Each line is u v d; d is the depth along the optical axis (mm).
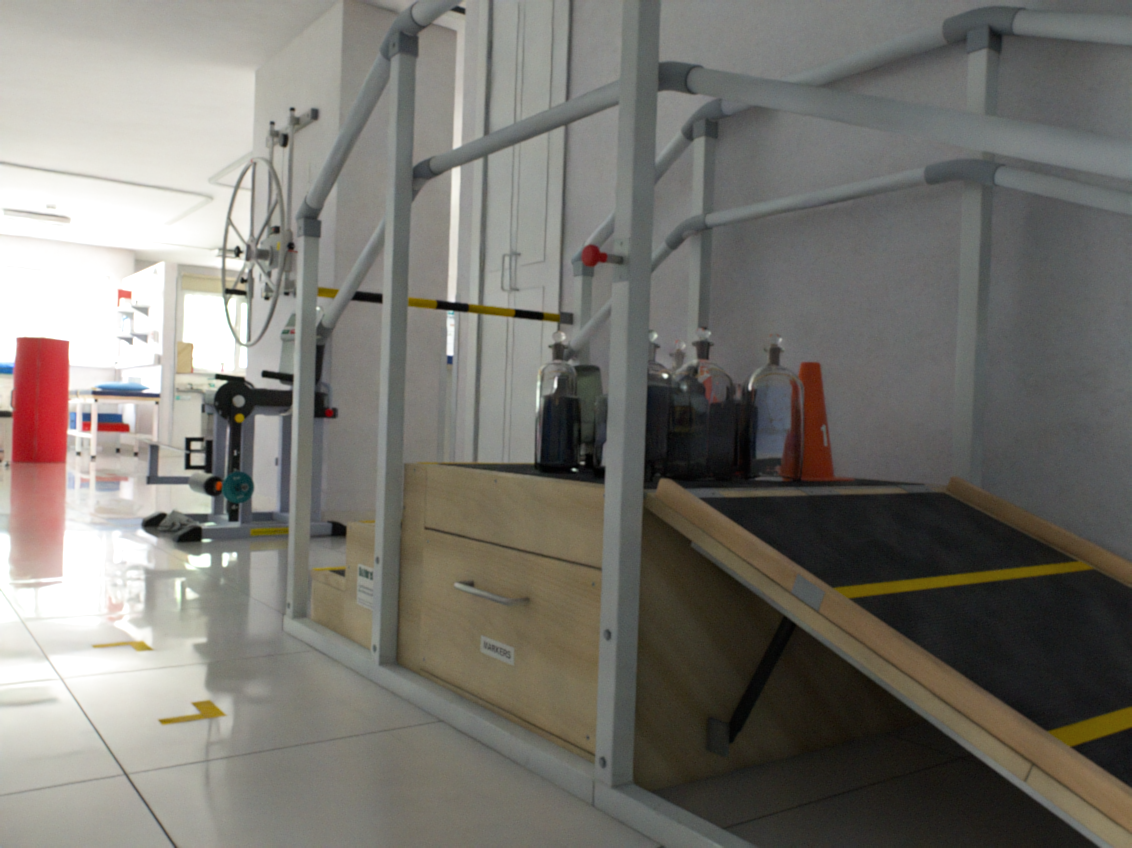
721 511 1414
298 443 2382
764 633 1585
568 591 1513
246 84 5845
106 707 1768
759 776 1536
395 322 1976
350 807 1359
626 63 1366
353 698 1877
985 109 1834
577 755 1488
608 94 1478
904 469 2037
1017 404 1840
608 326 2866
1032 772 945
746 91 1243
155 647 2219
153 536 4102
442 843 1254
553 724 1538
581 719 1478
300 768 1500
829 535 1428
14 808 1315
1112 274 1705
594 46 2953
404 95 1973
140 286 11354
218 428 4513
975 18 1848
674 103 2651
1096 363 1723
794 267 2293
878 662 1091
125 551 3655
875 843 1301
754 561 1247
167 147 7331
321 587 2408
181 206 9472
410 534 1965
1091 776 900
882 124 1079
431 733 1687
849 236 2166
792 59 2312
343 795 1400
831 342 2200
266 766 1503
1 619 2447
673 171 2648
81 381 11932
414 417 4842
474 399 3469
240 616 2583
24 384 8670
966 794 1490
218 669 2051
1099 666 1208
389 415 1975
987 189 1845
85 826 1267
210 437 13625
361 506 4693
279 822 1301
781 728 1616
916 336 2021
